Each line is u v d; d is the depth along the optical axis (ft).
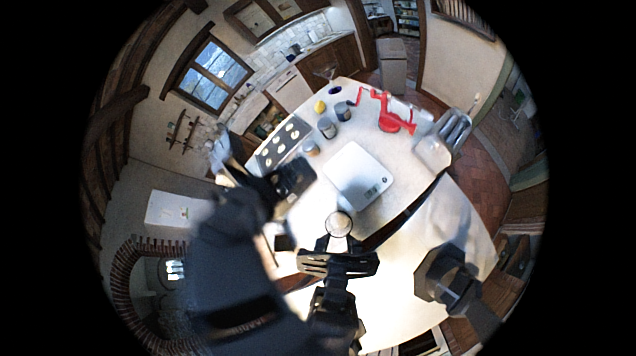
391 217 0.996
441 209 0.715
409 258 0.765
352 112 1.498
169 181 4.520
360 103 1.468
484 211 1.248
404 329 0.420
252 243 0.175
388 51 2.109
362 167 1.208
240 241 0.166
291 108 5.847
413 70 3.513
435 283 0.416
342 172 1.306
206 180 7.838
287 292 1.396
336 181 1.315
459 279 0.254
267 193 0.437
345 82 1.730
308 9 1.594
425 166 0.909
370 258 0.498
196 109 3.860
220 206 0.207
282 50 3.842
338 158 1.371
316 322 0.203
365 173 1.178
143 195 2.243
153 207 2.081
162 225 2.234
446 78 1.499
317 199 1.439
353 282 0.947
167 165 4.412
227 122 5.601
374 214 1.088
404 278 0.718
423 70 2.153
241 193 0.293
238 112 5.409
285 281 4.385
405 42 3.878
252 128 7.187
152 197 2.168
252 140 6.182
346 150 1.345
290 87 4.776
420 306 0.483
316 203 1.432
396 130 1.105
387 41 1.809
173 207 3.149
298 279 4.142
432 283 0.448
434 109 2.890
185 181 5.899
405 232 0.862
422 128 0.971
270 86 4.257
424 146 0.766
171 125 3.060
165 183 4.148
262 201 0.382
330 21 2.671
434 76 1.936
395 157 1.100
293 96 5.285
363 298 0.832
